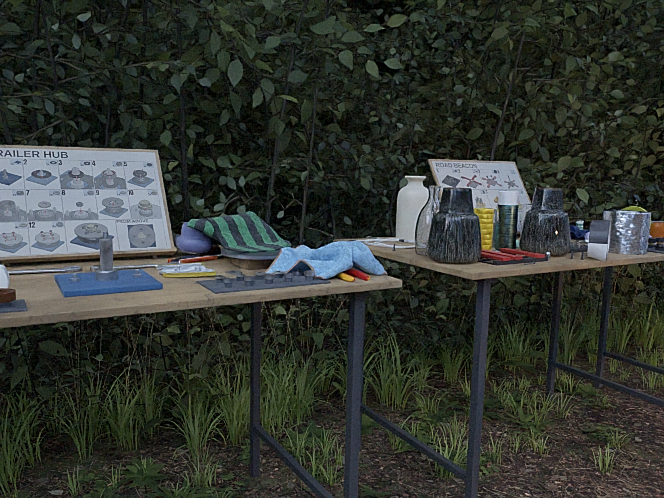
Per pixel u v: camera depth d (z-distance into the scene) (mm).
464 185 2185
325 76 2605
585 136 3545
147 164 1638
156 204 1600
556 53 3438
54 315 986
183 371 2271
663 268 3958
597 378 2422
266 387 2413
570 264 1631
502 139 3255
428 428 2287
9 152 1480
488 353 3019
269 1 2108
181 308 1093
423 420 2397
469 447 1606
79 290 1104
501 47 3555
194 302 1104
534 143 3467
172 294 1141
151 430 2158
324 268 1335
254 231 1563
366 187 2706
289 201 3779
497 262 1572
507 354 2977
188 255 1508
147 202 1590
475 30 3610
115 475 1856
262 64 2089
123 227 1531
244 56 2306
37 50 2305
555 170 3307
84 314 1009
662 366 3029
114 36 2651
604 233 1693
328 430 2259
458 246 1549
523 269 1539
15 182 1455
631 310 3464
